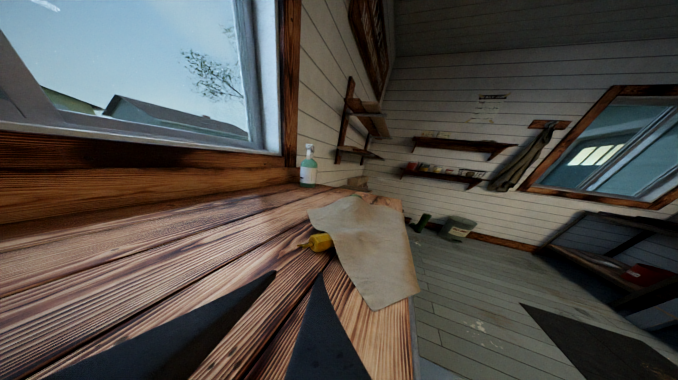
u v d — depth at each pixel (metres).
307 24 0.485
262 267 0.170
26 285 0.120
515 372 0.643
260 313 0.123
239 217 0.282
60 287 0.122
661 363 0.752
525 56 1.201
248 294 0.066
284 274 0.165
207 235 0.215
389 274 0.183
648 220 1.193
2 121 0.177
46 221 0.199
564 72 1.170
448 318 0.843
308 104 0.626
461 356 0.674
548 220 1.610
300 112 0.602
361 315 0.132
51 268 0.136
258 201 0.380
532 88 1.259
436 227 2.066
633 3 0.832
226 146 0.446
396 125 1.716
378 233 0.286
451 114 1.510
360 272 0.181
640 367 0.722
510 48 1.210
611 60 1.080
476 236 1.932
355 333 0.117
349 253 0.206
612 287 1.328
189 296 0.128
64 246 0.163
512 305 0.990
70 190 0.217
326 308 0.058
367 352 0.106
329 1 0.529
